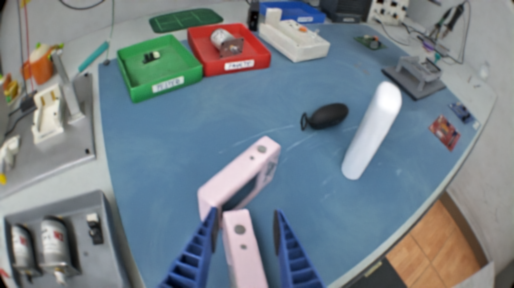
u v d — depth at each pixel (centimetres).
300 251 14.8
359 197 30.3
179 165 30.2
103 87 38.3
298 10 72.8
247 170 23.9
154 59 43.9
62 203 21.3
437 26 74.6
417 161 35.8
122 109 35.3
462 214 113.5
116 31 54.1
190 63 43.0
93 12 52.9
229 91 40.6
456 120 47.0
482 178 97.7
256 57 43.6
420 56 69.3
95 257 20.4
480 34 75.1
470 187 107.1
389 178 32.8
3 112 25.5
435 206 127.5
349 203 29.6
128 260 21.6
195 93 39.4
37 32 42.6
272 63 48.0
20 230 15.8
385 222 28.1
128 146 31.0
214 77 42.8
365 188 31.3
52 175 25.3
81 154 27.8
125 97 37.1
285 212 27.9
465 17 79.9
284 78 45.0
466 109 51.5
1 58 33.9
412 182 32.8
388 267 101.0
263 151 25.5
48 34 46.4
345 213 28.6
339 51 56.5
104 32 53.9
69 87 28.5
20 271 12.9
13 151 24.2
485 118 53.5
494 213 88.1
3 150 21.0
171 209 26.3
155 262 22.0
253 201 28.4
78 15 50.1
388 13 77.5
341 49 57.5
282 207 28.3
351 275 23.6
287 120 37.8
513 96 65.6
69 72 41.2
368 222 28.0
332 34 63.3
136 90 34.6
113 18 56.4
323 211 28.5
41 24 42.0
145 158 30.2
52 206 20.7
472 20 76.2
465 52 90.2
